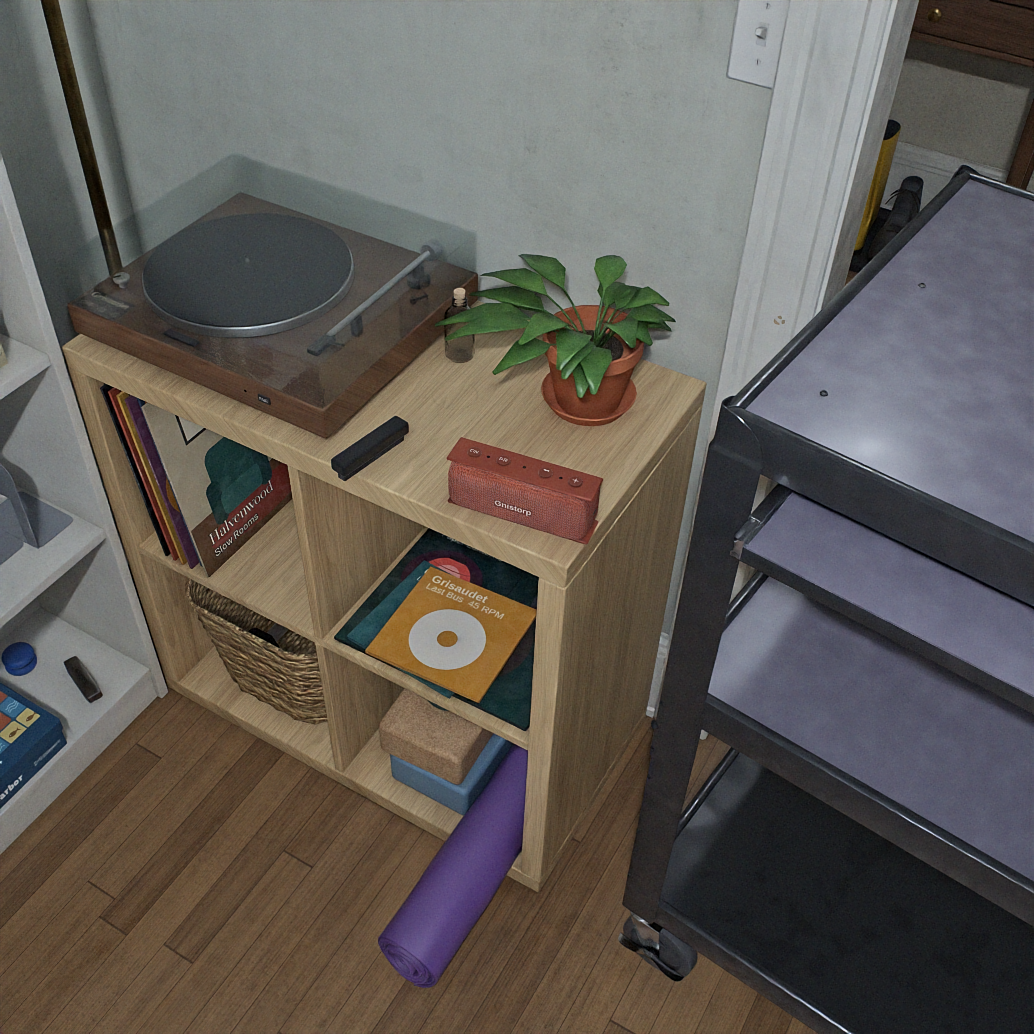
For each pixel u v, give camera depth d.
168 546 1.712
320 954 1.689
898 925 1.541
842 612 0.951
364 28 1.449
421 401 1.436
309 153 1.633
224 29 1.570
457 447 1.269
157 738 1.954
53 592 1.972
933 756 1.177
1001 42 2.523
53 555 1.671
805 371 1.012
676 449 1.469
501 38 1.356
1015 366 1.026
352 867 1.792
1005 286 1.121
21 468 1.733
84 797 1.867
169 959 1.676
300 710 1.907
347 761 1.874
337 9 1.452
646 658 1.814
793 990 1.467
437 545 1.751
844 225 1.293
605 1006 1.645
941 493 0.902
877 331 1.059
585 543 1.262
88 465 1.621
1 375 1.445
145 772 1.905
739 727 1.201
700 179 1.337
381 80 1.486
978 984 1.483
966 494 0.902
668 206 1.382
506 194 1.497
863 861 1.609
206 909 1.735
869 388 0.997
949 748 1.185
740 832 1.638
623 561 1.446
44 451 1.657
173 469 1.582
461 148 1.488
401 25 1.417
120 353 1.492
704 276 1.417
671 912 1.542
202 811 1.855
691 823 1.647
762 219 1.306
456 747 1.741
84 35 1.695
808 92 1.188
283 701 1.916
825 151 1.222
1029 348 1.047
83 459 1.609
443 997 1.649
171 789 1.883
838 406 0.978
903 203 3.070
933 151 3.156
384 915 1.737
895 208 3.082
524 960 1.692
